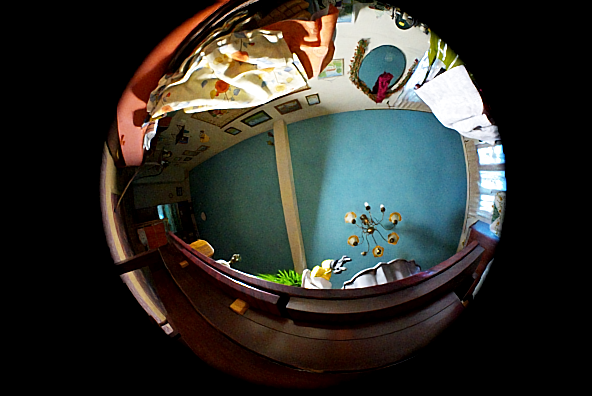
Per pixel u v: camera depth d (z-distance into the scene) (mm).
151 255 159
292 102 1391
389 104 1353
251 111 1410
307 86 1087
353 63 673
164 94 137
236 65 226
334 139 1783
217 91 305
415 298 58
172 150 1466
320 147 1856
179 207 2676
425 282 70
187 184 3129
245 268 2615
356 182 1744
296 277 336
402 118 1393
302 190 1991
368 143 1638
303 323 96
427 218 1370
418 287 71
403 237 1540
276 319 103
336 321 89
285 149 1840
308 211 1990
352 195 1776
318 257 2003
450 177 1127
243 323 85
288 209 1901
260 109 1420
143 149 333
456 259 54
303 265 1916
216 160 2574
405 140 1433
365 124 1616
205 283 154
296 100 1345
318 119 1822
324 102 1465
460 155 940
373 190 1676
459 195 1026
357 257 1802
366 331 60
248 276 170
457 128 161
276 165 2088
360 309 84
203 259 203
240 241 2526
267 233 2260
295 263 1957
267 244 2289
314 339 66
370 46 424
